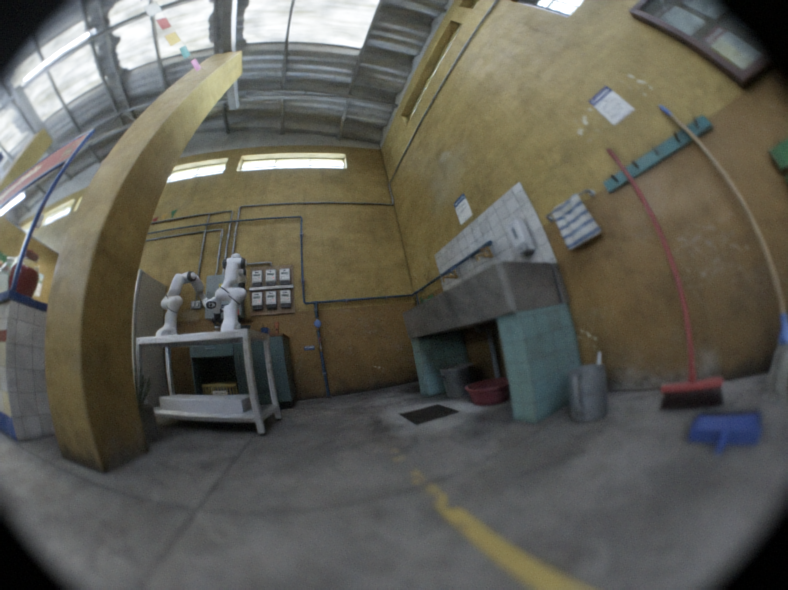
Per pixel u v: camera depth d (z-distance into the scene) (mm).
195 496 380
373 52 2024
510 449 675
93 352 431
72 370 304
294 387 2284
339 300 2726
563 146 919
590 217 850
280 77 2261
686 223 422
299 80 2407
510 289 969
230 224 2584
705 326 373
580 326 1039
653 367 610
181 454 668
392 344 2837
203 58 1291
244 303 2422
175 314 1385
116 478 246
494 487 469
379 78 2437
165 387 1753
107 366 504
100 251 505
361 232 3167
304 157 3418
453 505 430
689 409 299
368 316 2850
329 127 3416
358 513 438
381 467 732
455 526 338
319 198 3130
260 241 2686
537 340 947
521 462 561
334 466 760
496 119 1315
